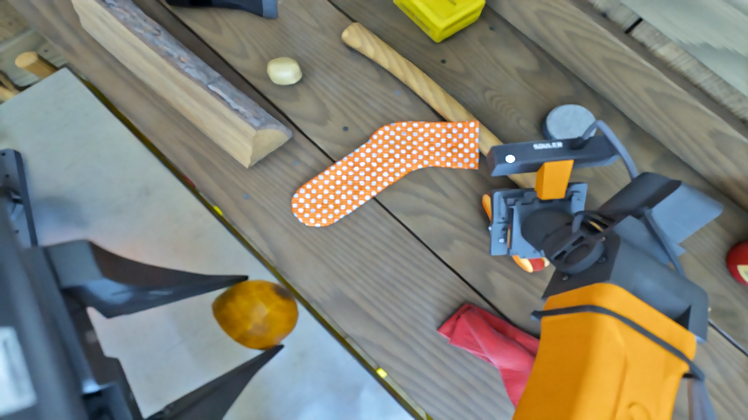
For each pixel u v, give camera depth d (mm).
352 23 547
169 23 541
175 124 513
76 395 68
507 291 478
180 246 472
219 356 449
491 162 344
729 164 466
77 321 117
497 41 545
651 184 262
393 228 491
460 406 452
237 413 437
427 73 534
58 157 491
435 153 508
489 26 550
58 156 491
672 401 163
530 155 331
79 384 102
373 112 521
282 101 522
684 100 444
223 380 168
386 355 461
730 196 502
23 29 735
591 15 453
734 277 484
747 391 461
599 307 183
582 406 152
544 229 331
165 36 466
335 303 472
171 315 457
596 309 183
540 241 331
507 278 482
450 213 496
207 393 149
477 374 459
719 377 463
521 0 503
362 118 519
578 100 530
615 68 479
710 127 447
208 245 473
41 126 499
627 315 181
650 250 250
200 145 508
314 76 530
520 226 375
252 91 524
